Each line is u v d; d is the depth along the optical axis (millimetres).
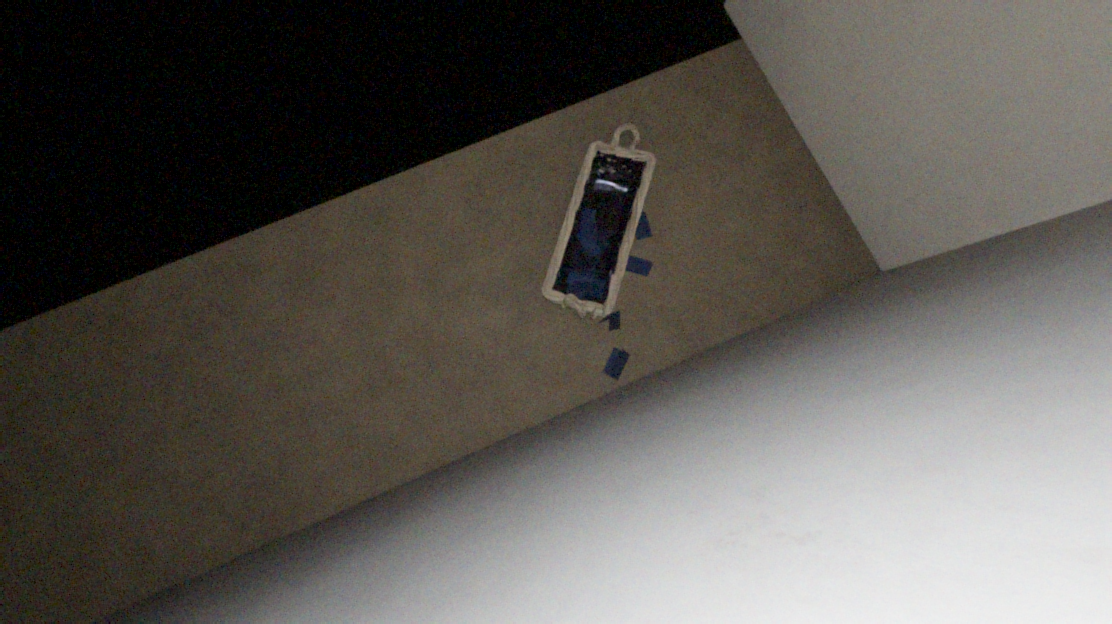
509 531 392
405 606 322
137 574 1193
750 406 457
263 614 476
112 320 1329
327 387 1284
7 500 1233
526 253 1356
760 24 1396
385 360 1297
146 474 1242
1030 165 880
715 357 1009
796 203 1378
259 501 1225
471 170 1411
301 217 1386
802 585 168
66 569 1197
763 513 234
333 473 1238
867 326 607
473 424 1259
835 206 1375
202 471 1242
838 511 206
